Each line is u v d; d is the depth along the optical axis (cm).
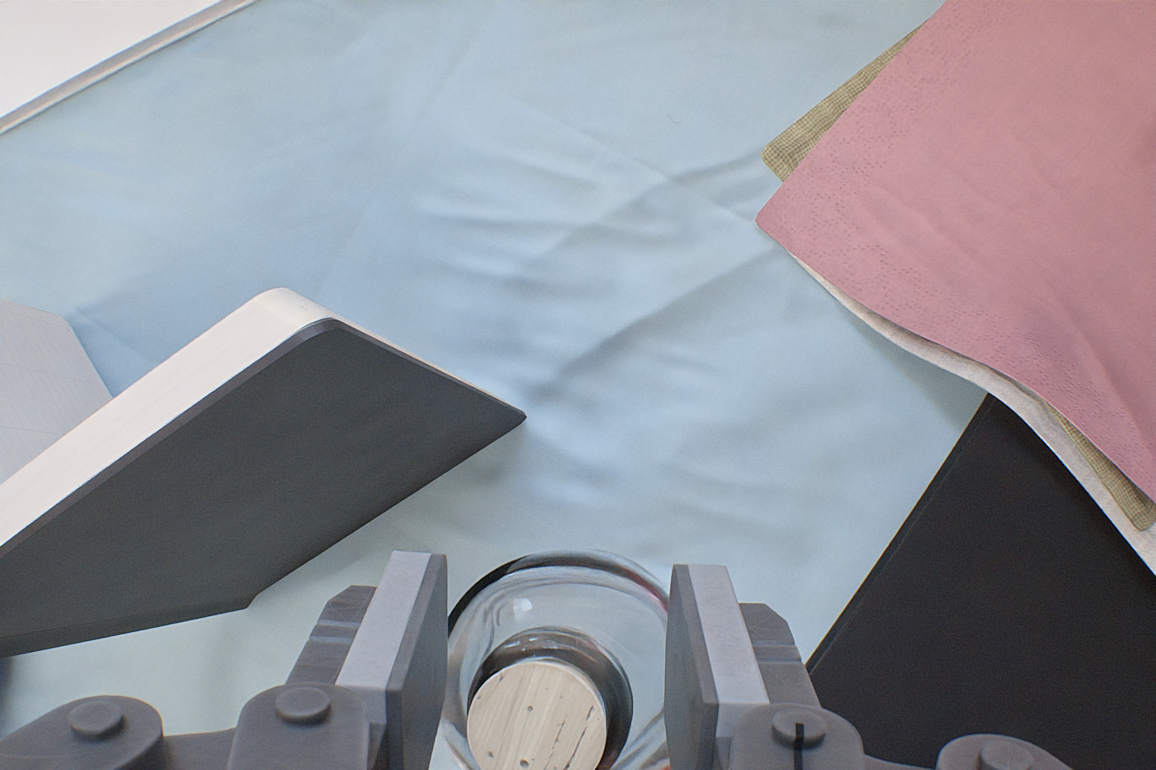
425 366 21.0
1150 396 29.5
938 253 31.9
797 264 32.9
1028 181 32.0
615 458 32.9
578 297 33.6
